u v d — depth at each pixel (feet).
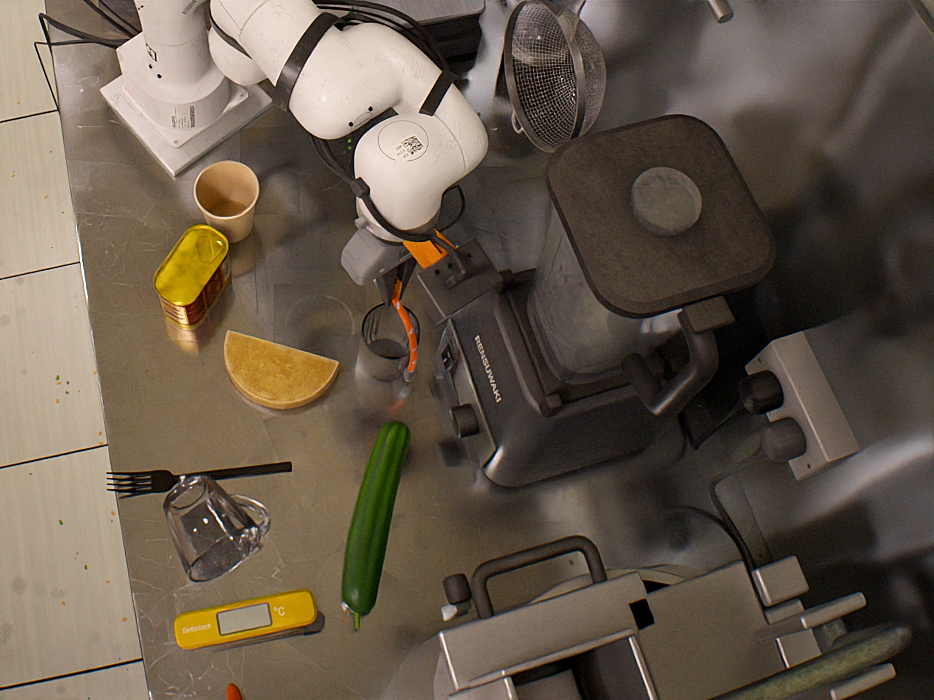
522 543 3.513
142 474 3.717
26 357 6.852
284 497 3.657
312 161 4.515
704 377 2.525
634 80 3.914
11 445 6.489
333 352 3.988
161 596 3.461
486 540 3.528
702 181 2.669
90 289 4.189
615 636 1.867
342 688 3.254
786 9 2.844
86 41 4.962
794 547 3.241
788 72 2.891
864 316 2.704
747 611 2.262
